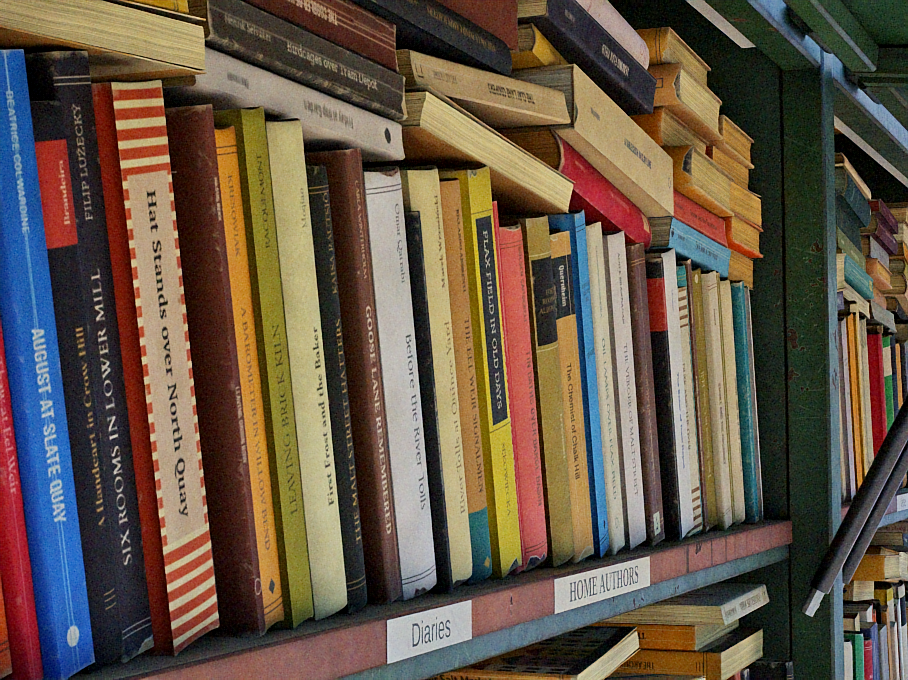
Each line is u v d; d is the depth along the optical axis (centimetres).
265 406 72.9
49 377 58.7
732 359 148.7
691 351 137.3
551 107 107.7
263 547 72.1
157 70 67.8
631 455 120.6
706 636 148.2
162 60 66.1
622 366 119.5
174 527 65.5
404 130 90.0
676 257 137.6
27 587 57.9
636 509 121.3
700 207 141.0
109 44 63.1
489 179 97.6
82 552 60.6
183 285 69.7
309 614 75.3
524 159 102.5
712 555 132.8
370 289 83.6
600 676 109.5
